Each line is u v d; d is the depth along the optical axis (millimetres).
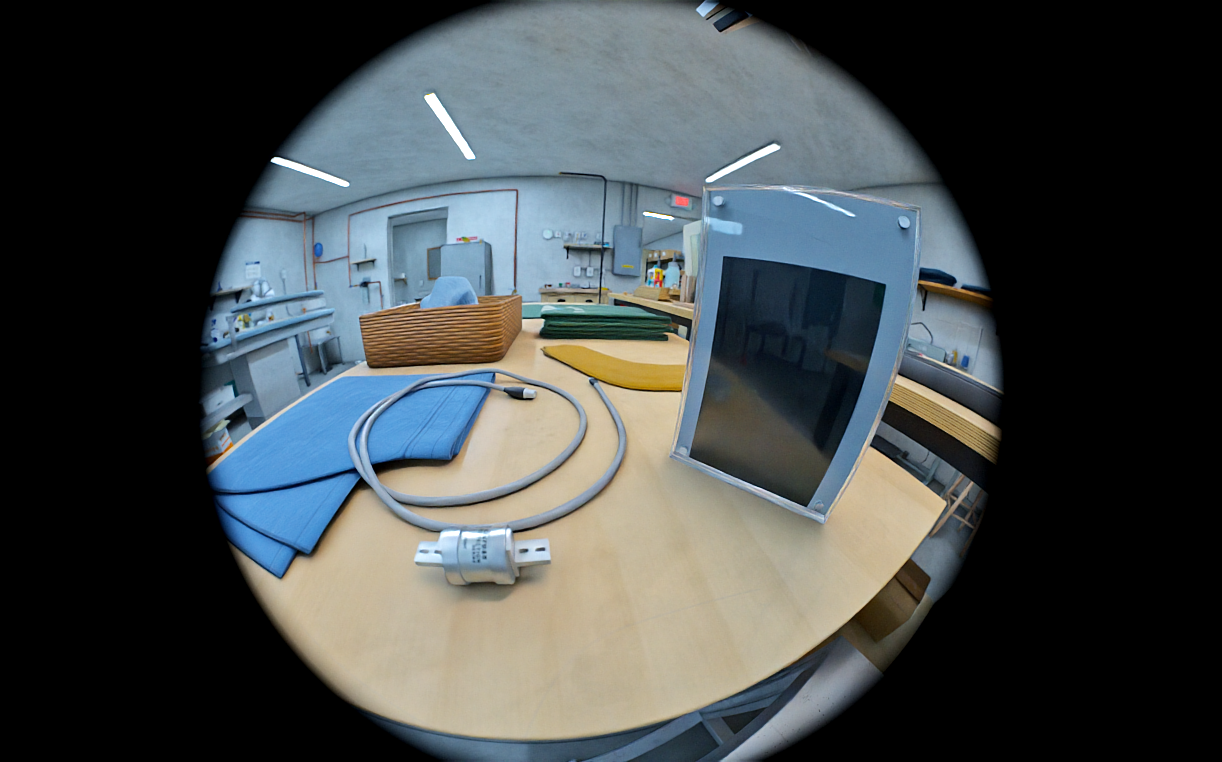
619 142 1868
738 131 1361
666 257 5401
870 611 303
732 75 777
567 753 269
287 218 1569
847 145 962
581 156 2192
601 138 1808
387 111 888
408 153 1570
